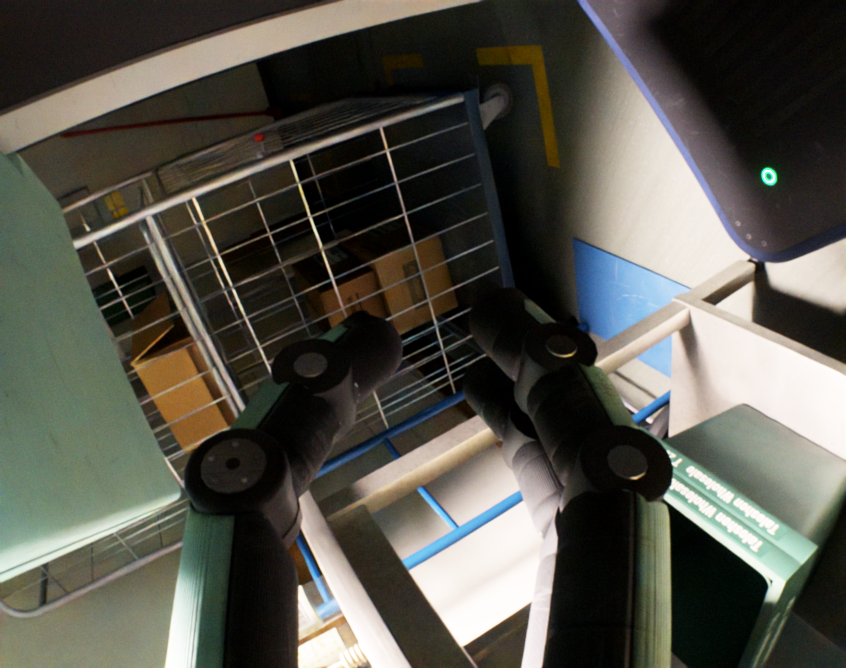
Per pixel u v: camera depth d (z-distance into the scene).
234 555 0.118
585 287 1.448
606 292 1.377
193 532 0.124
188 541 0.124
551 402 0.144
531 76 1.251
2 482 0.176
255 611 0.110
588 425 0.135
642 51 0.651
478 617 1.103
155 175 1.397
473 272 1.607
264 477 0.134
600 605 0.100
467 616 1.111
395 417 1.724
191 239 3.407
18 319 0.266
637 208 1.158
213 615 0.107
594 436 0.131
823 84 0.468
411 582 0.565
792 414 0.742
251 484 0.131
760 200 0.604
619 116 1.076
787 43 0.481
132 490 0.333
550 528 0.150
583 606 0.101
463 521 1.331
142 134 3.016
